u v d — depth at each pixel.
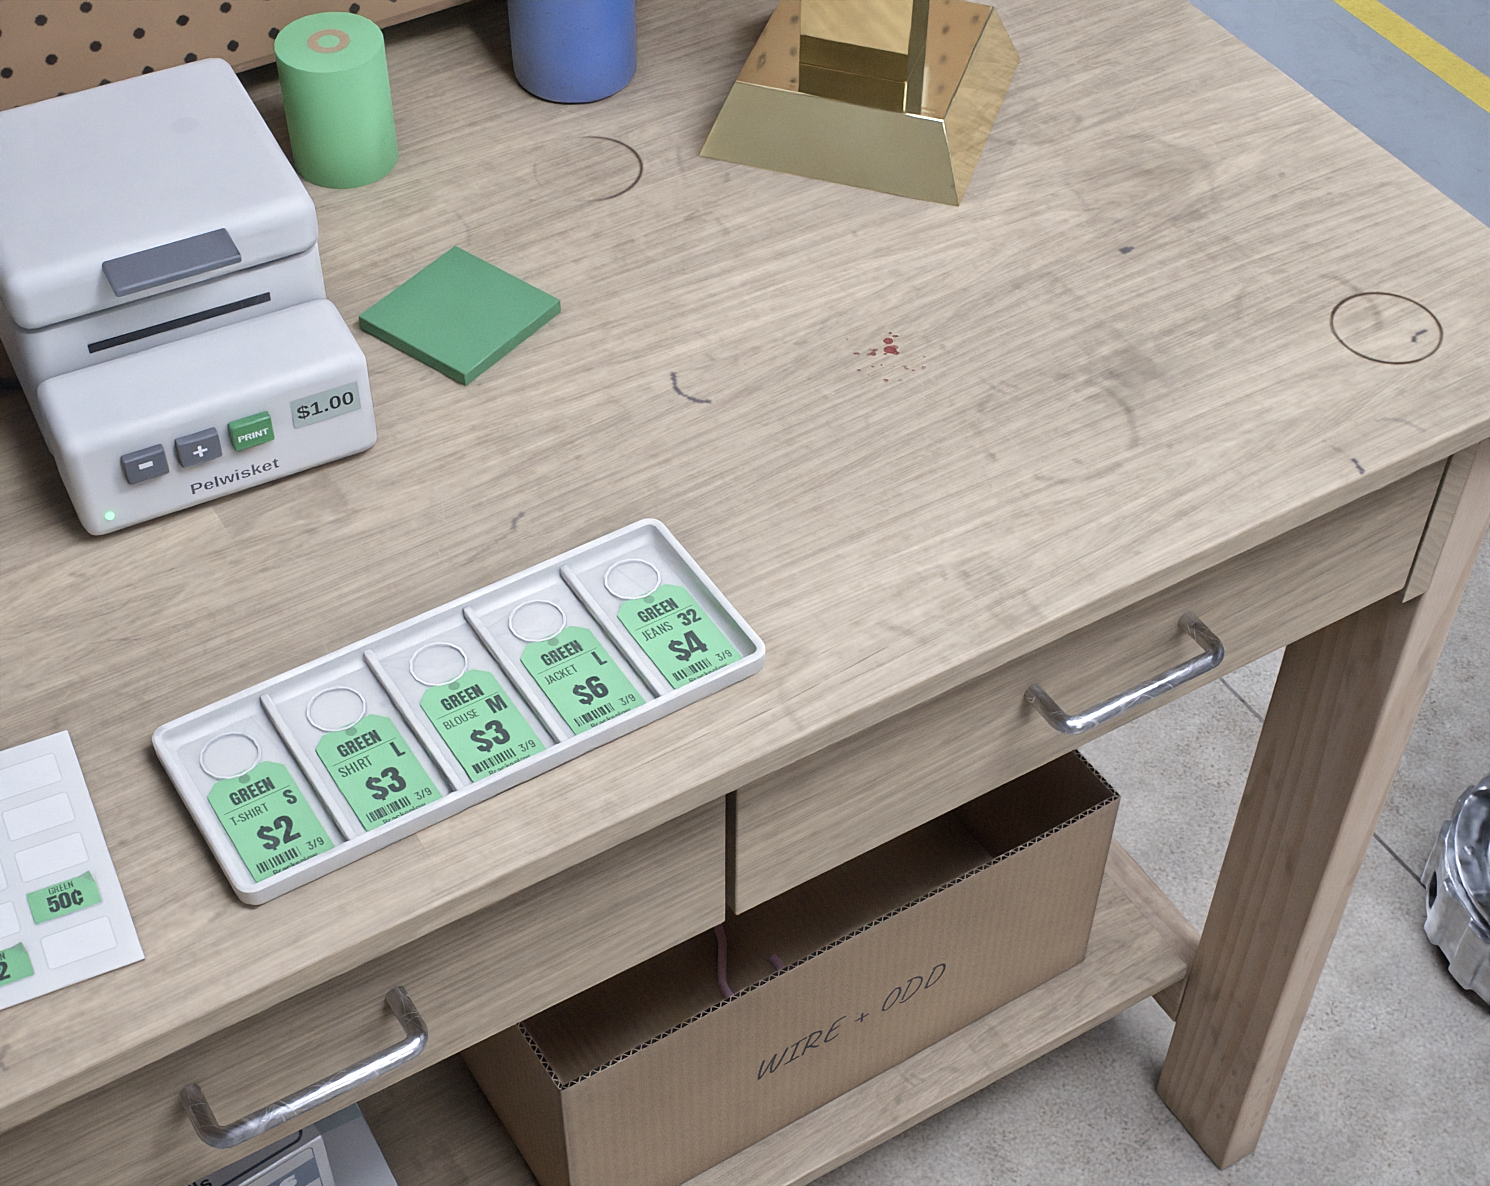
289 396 1.065
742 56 1.362
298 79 1.219
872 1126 1.665
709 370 1.167
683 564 1.060
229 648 1.035
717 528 1.089
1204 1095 1.830
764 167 1.284
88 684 1.020
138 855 0.955
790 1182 1.635
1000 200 1.266
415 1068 1.076
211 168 1.069
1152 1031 1.951
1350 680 1.421
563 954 1.078
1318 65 2.947
